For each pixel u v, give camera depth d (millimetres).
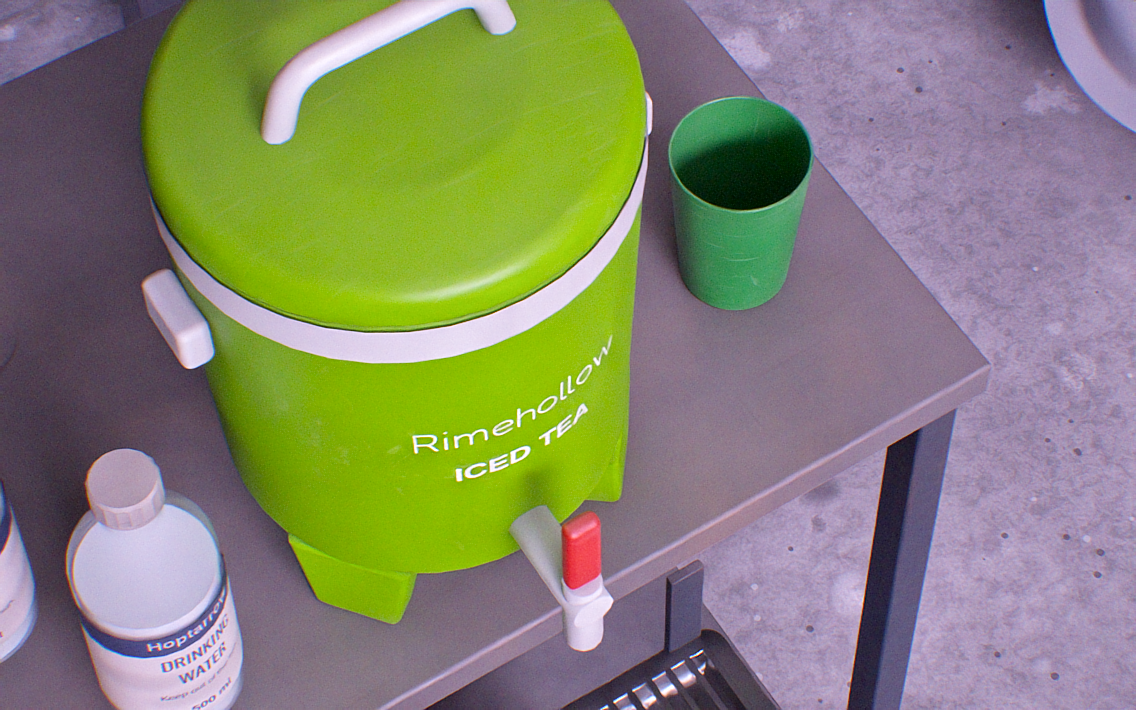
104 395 1456
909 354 1466
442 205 1146
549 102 1174
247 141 1164
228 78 1183
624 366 1320
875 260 1499
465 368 1181
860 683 1776
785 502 1442
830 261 1499
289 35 1193
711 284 1463
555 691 2009
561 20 1202
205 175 1160
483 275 1137
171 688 1303
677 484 1425
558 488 1317
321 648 1375
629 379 1406
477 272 1137
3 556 1311
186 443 1440
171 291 1215
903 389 1455
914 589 1665
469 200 1148
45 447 1439
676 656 1483
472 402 1207
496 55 1186
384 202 1146
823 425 1443
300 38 1192
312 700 1360
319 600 1390
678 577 1424
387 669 1369
